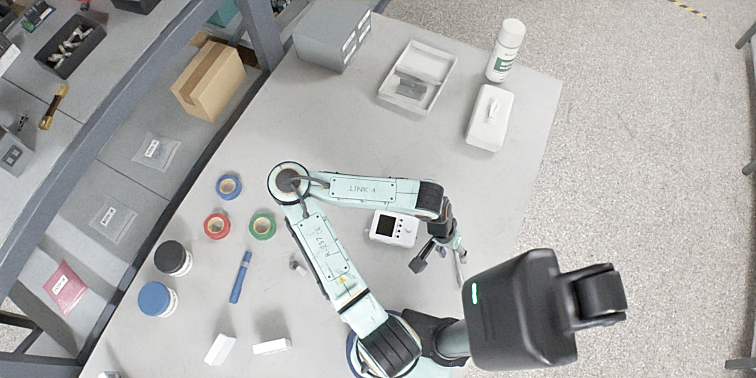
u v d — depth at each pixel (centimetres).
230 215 98.2
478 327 24.5
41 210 71.0
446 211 68.4
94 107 79.6
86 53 85.1
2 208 69.1
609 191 188.0
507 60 107.0
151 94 135.6
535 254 22.4
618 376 151.9
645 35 235.0
